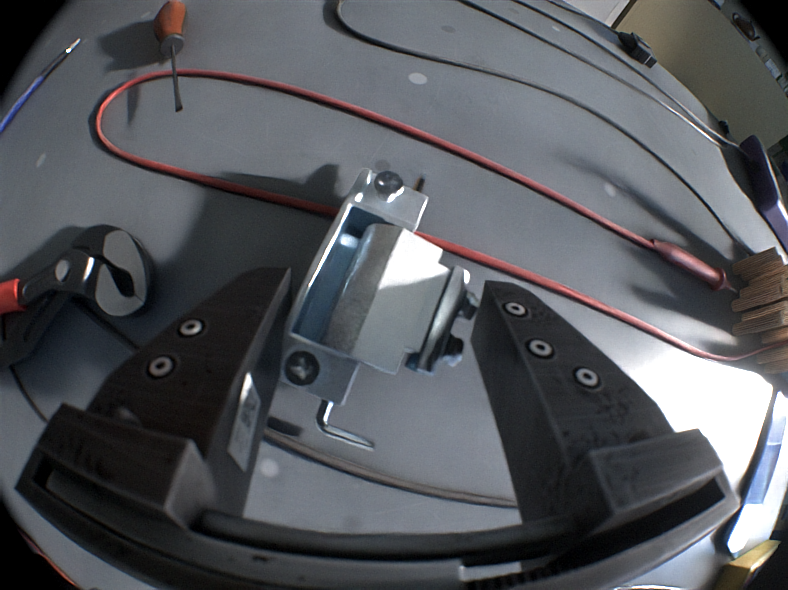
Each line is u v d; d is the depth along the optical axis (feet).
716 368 0.509
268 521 0.339
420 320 0.357
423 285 0.362
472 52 0.571
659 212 0.561
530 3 0.701
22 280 0.285
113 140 0.409
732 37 1.936
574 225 0.503
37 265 0.336
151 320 0.369
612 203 0.534
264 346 0.269
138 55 0.459
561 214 0.503
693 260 0.506
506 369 0.288
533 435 0.222
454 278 0.375
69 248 0.327
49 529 0.226
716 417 0.484
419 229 0.455
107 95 0.426
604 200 0.531
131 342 0.356
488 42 0.592
